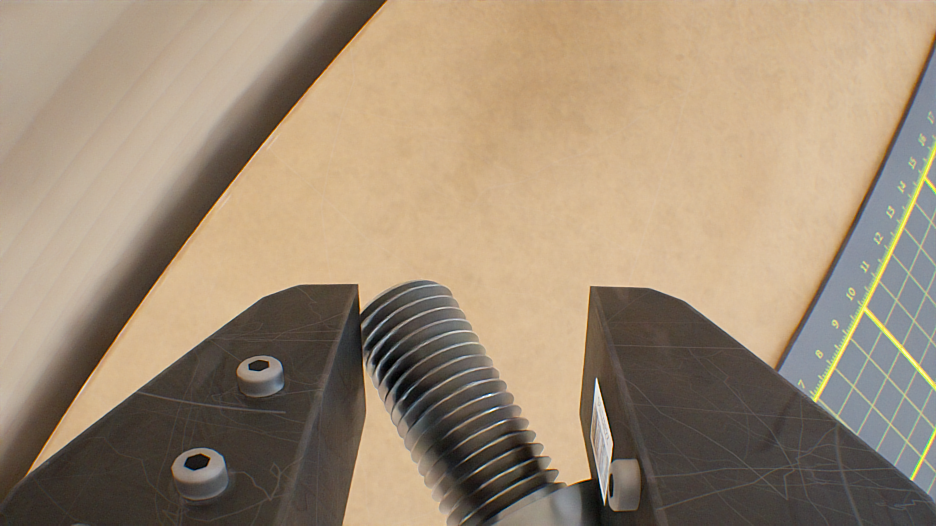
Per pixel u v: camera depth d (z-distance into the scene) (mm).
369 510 170
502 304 179
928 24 217
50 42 75
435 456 122
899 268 203
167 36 106
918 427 203
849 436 87
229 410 93
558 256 182
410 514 172
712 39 195
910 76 213
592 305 124
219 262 165
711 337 111
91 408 157
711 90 194
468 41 180
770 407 94
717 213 193
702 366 103
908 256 204
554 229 182
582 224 184
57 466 81
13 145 83
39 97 81
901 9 214
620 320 116
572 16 186
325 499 98
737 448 86
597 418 115
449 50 179
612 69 188
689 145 192
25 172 91
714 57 195
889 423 200
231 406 94
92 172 116
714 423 91
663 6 193
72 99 91
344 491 113
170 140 146
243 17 132
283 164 169
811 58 203
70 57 82
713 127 194
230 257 166
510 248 180
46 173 98
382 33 175
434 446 120
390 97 175
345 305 120
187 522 74
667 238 189
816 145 202
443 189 177
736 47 197
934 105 211
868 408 198
